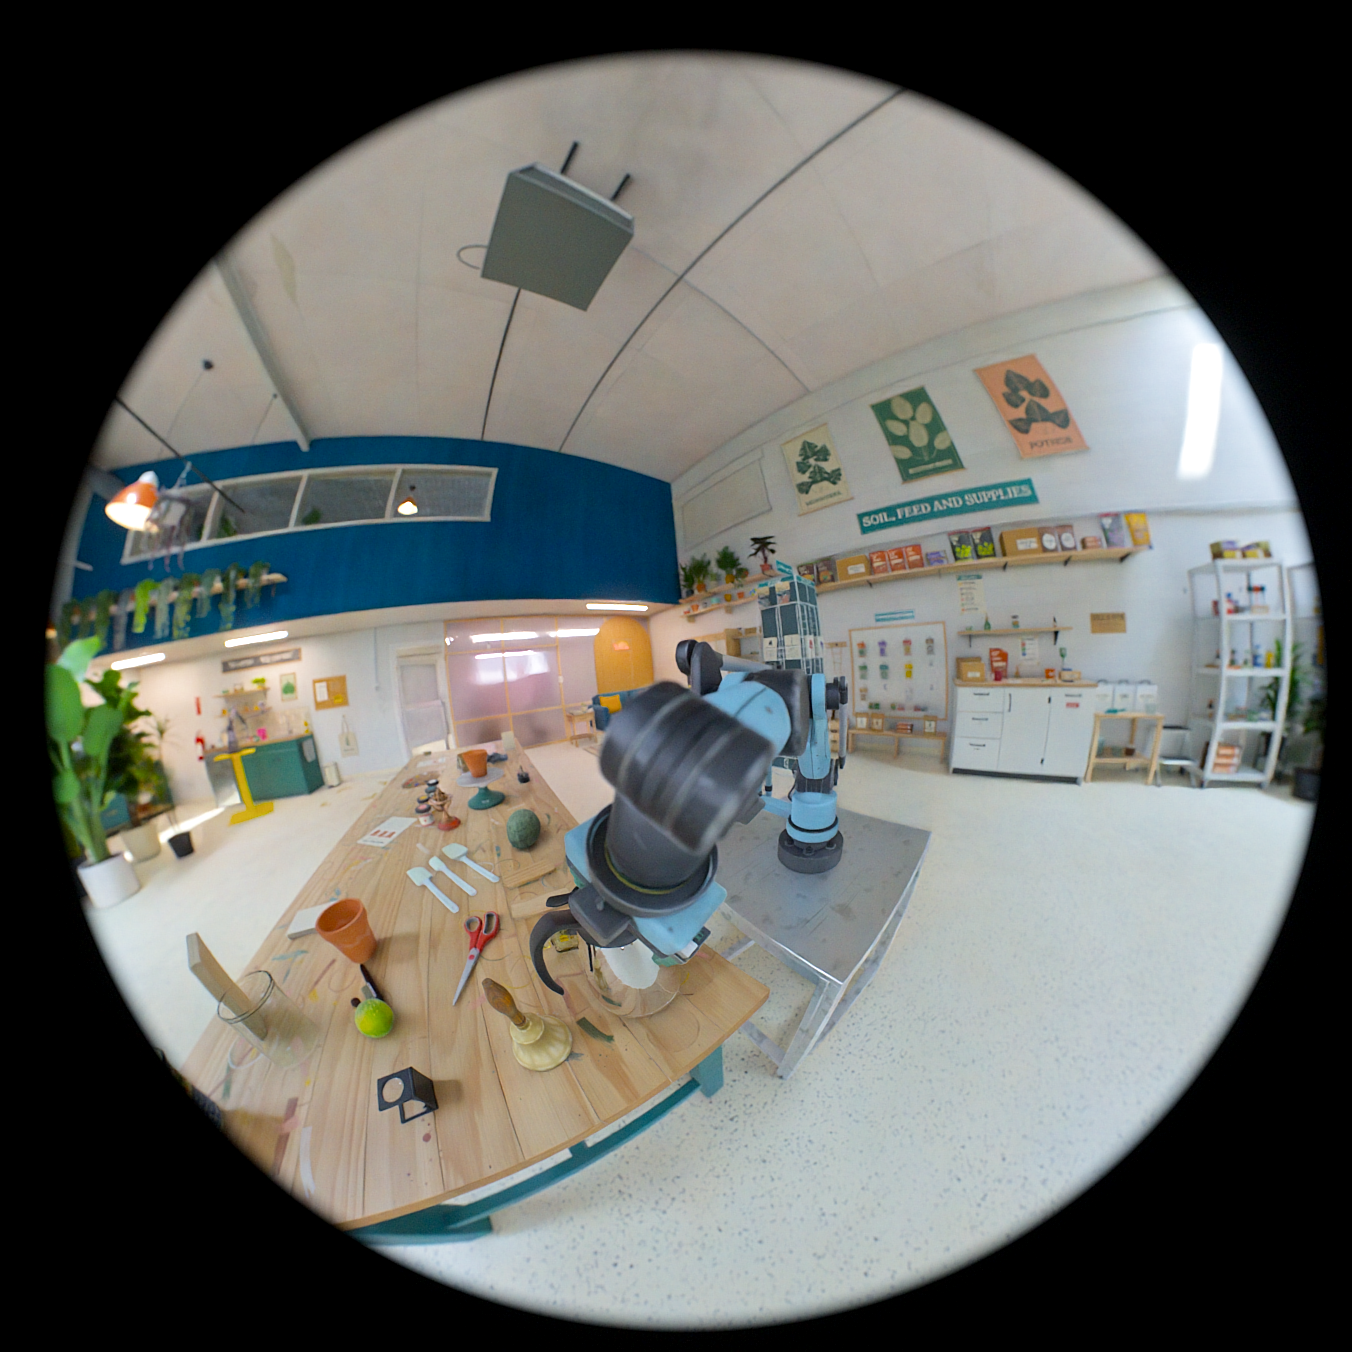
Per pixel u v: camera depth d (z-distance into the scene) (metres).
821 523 3.069
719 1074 0.279
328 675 2.215
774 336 1.622
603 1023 0.194
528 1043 0.127
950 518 1.840
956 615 2.050
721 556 4.180
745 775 0.072
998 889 0.640
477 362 1.370
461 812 0.776
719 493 4.246
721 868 0.567
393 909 0.284
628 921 0.120
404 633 3.138
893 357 1.451
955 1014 0.277
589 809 2.359
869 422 2.116
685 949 0.131
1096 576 0.741
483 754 0.869
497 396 1.999
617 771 0.084
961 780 1.733
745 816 0.182
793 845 0.549
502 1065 0.103
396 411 1.397
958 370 0.997
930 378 1.290
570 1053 0.143
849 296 0.862
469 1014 0.155
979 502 1.524
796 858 0.508
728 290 1.063
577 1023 0.188
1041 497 0.979
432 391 1.441
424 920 0.293
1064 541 0.890
